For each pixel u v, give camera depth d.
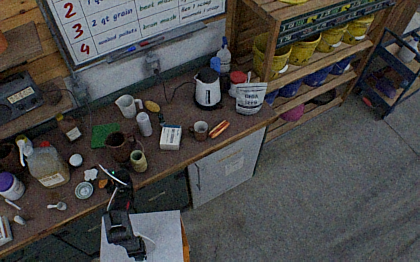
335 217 2.378
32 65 1.367
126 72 1.735
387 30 2.229
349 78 2.578
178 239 1.386
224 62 1.913
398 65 2.396
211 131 1.701
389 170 2.617
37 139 1.690
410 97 3.117
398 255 2.196
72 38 1.370
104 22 1.401
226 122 1.737
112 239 1.002
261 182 2.545
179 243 1.376
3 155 1.502
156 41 1.617
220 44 1.978
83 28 1.363
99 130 1.717
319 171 2.607
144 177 1.574
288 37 1.625
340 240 2.273
